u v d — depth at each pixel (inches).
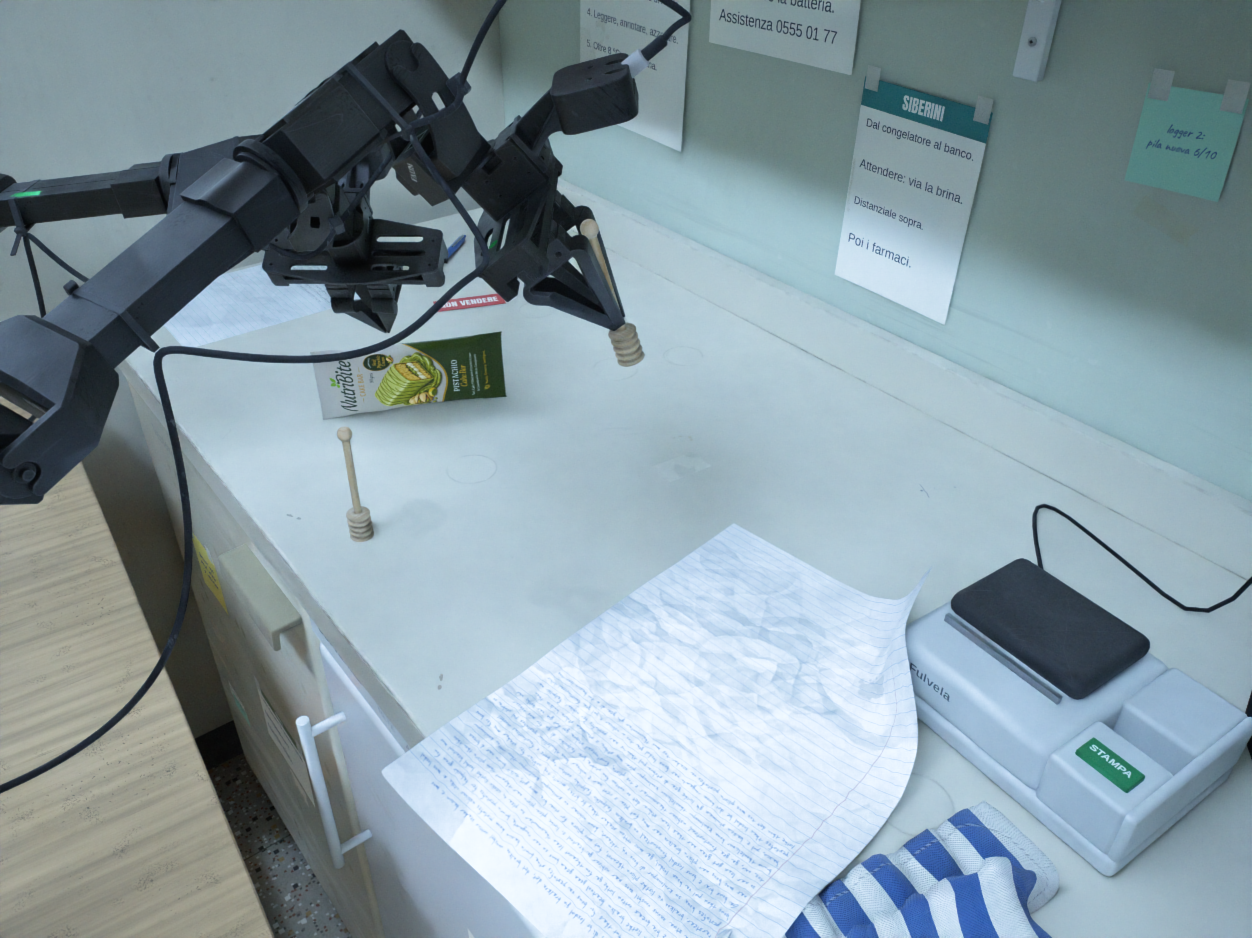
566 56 53.63
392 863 40.33
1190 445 34.10
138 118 47.99
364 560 33.52
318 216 30.08
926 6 36.10
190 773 29.39
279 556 33.85
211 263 20.38
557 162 27.67
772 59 42.56
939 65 36.51
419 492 36.68
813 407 41.95
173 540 59.35
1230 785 26.54
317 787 38.27
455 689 28.91
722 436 40.04
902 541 34.75
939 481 37.71
